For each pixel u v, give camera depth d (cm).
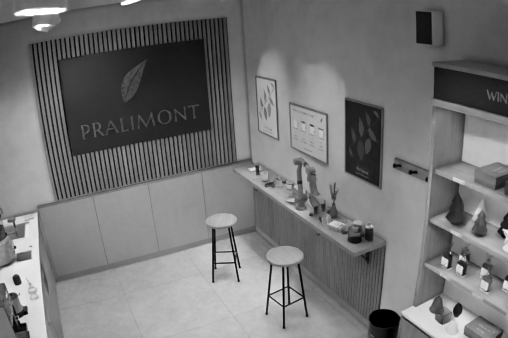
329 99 382.9
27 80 412.5
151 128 486.6
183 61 480.3
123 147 479.4
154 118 484.9
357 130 355.7
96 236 495.2
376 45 312.9
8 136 419.0
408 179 314.0
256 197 567.5
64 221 472.5
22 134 425.8
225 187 553.4
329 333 392.2
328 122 392.0
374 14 306.0
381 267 360.7
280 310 430.3
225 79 510.2
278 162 495.5
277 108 470.9
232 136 535.7
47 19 155.5
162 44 464.0
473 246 264.8
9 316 236.1
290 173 475.7
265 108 494.5
